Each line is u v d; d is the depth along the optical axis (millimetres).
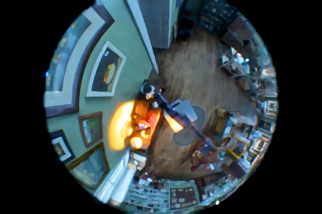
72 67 73
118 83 463
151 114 971
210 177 1552
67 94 79
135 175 1782
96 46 148
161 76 1703
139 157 1192
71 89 98
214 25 988
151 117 948
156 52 1671
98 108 315
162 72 1696
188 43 1593
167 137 1781
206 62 1599
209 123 1691
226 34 901
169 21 677
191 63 1635
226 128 1217
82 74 136
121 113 648
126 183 665
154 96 471
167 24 763
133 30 299
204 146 339
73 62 68
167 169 1874
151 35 1158
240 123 1585
